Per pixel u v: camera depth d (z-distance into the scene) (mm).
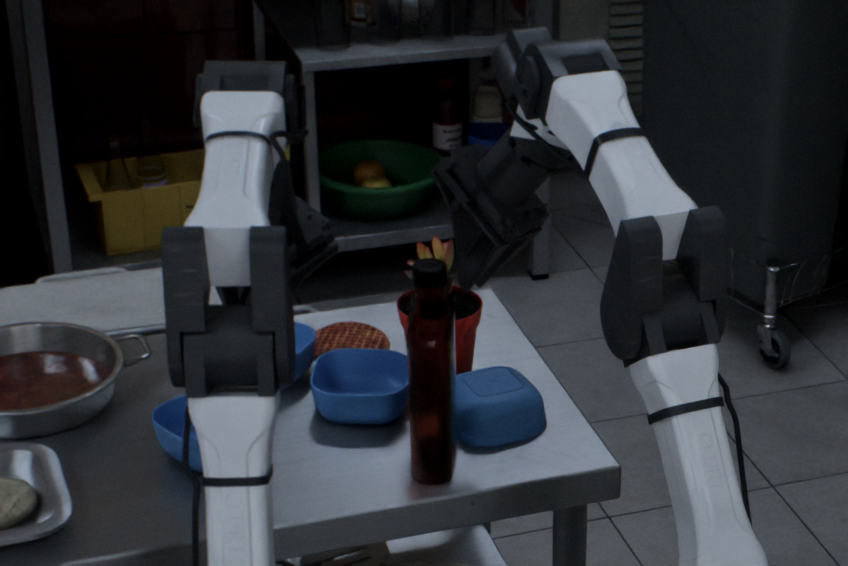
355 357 1961
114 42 4074
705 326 1600
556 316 4047
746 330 4059
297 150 4307
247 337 1412
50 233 3651
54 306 2350
